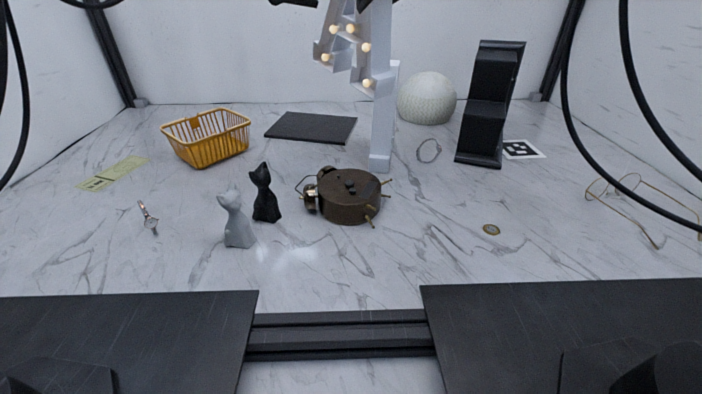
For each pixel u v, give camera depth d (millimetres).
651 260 510
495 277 484
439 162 763
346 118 956
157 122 964
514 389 314
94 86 922
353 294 460
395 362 382
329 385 361
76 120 866
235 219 506
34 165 742
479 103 762
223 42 990
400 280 480
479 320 375
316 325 384
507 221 588
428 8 951
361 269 498
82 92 883
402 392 355
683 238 550
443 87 892
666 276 484
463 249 531
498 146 785
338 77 1053
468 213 607
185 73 1033
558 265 502
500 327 368
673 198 592
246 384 362
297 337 366
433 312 384
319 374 371
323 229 573
